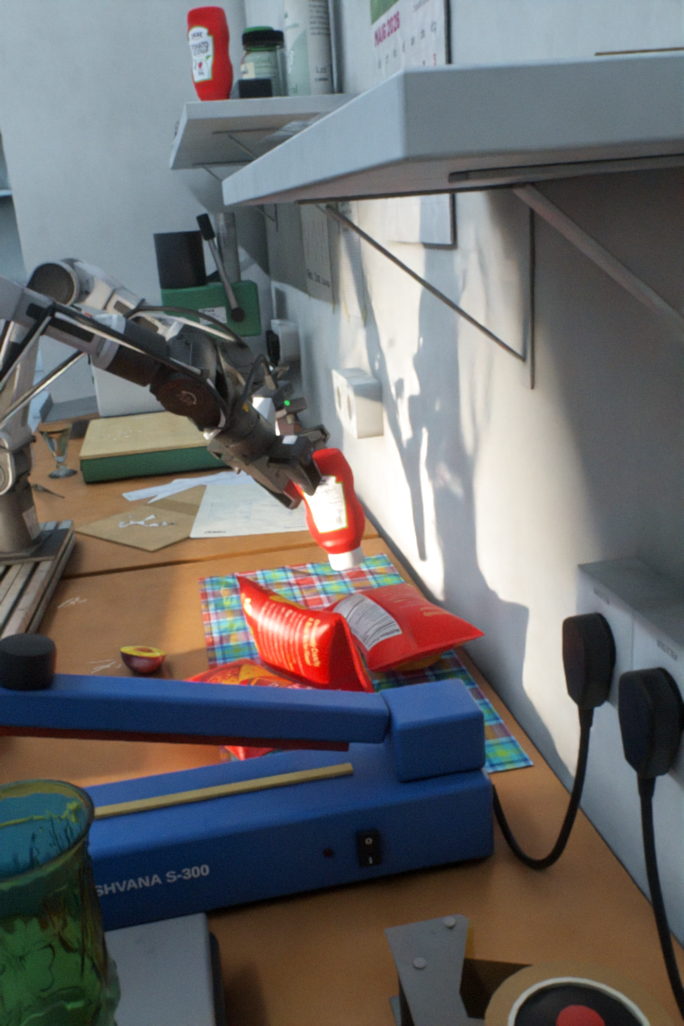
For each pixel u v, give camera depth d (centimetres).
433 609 99.0
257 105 127.4
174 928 59.1
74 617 123.2
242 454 105.0
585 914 66.1
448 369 103.6
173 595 127.9
